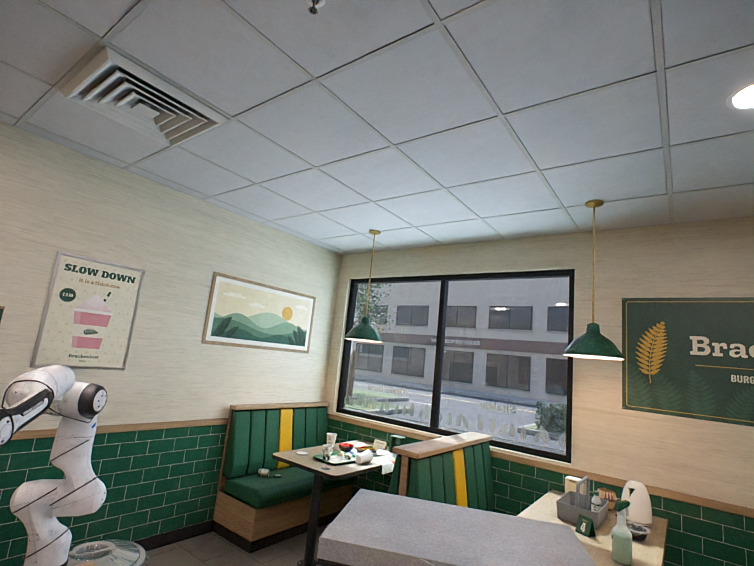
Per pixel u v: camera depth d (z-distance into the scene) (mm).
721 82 1548
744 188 2322
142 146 2569
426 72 1656
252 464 3585
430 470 2559
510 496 3197
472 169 2427
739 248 2679
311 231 4020
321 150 2386
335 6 1386
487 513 1868
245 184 3009
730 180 2251
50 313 2593
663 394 2758
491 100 1783
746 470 2453
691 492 2580
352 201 3126
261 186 3008
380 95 1831
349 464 3145
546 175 2408
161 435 3120
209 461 3429
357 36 1507
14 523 2428
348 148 2330
